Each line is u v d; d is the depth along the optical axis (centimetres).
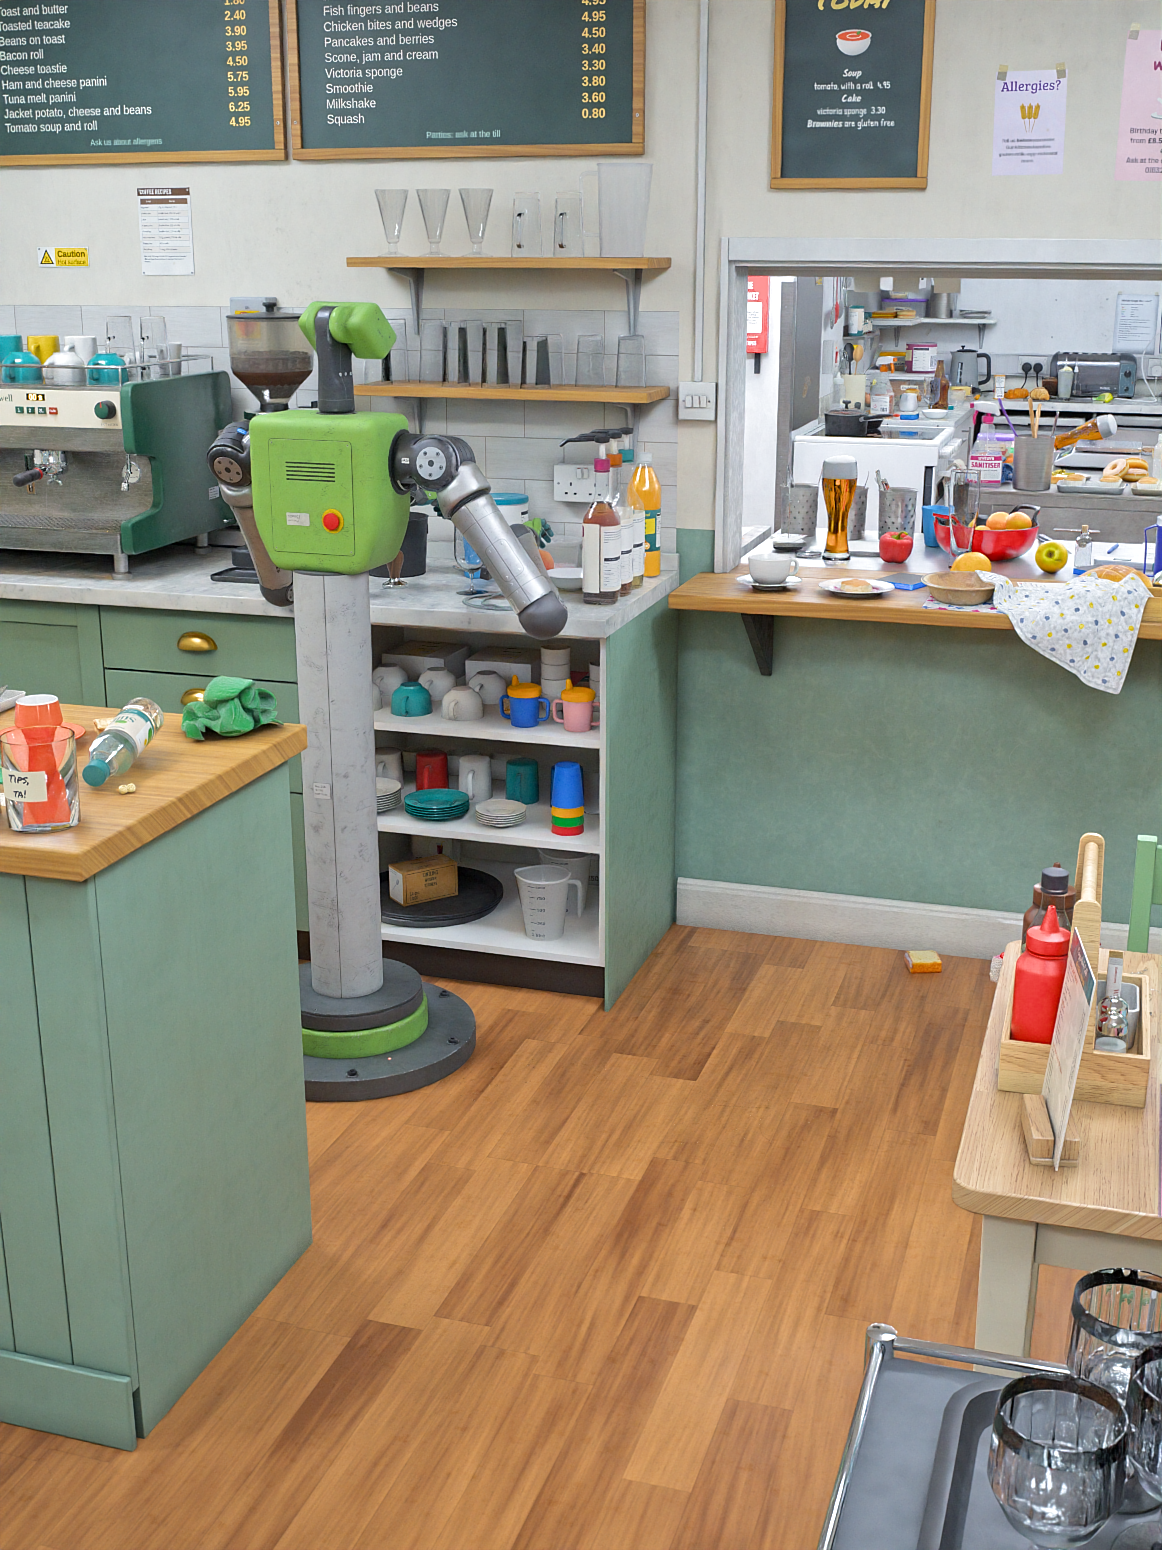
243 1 417.6
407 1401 264.5
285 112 422.7
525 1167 331.8
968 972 420.3
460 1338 279.9
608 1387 267.8
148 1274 252.7
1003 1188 178.4
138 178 439.3
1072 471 609.4
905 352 929.7
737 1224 312.5
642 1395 266.0
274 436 341.7
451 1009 388.6
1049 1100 188.6
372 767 362.4
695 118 395.4
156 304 447.2
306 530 344.7
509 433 428.8
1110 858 413.5
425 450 338.8
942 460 738.0
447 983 414.0
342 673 351.6
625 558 388.9
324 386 344.1
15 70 439.8
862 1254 303.2
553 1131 345.3
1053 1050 190.2
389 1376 270.4
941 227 386.3
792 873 438.3
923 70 376.7
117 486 421.2
